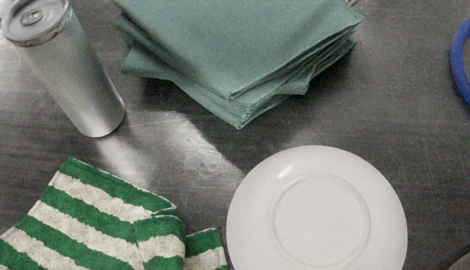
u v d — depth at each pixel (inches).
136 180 14.99
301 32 15.98
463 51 18.09
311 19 16.35
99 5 20.99
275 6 16.70
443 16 19.48
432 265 12.70
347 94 16.93
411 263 12.79
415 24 19.20
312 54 16.04
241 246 12.99
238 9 16.57
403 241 13.00
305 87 15.41
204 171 15.12
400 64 17.77
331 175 13.98
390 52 18.20
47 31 11.19
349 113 16.37
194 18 16.28
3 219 14.14
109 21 20.20
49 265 12.48
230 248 13.24
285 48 15.47
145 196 14.40
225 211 14.18
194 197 14.53
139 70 16.13
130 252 12.45
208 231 13.52
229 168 15.16
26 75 18.33
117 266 12.08
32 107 17.19
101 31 19.79
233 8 16.62
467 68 17.50
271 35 15.79
